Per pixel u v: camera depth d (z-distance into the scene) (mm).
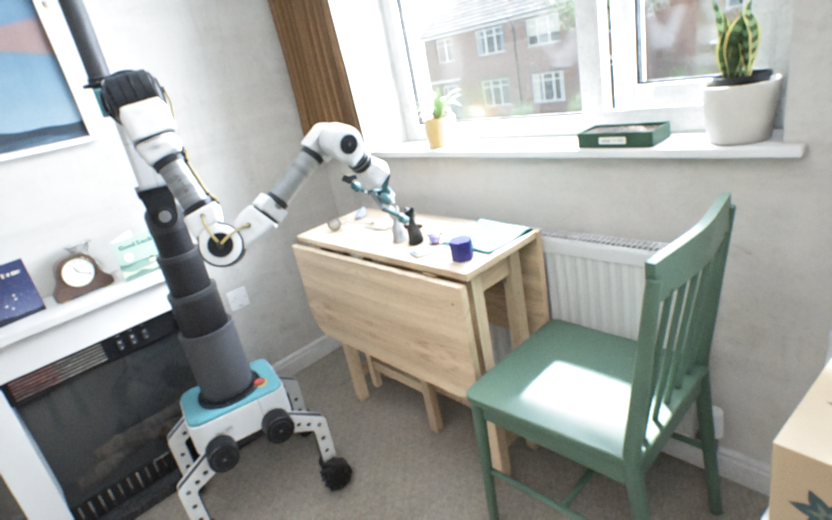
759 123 1065
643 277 1299
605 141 1298
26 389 1524
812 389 799
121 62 1759
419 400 2025
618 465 1018
